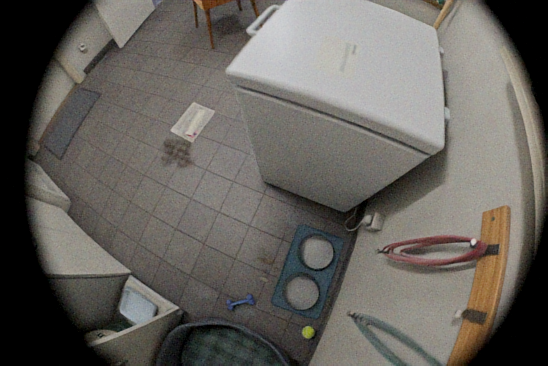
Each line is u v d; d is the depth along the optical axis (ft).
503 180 0.906
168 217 3.792
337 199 3.218
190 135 4.422
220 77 5.031
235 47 5.461
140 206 3.848
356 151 1.806
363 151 1.760
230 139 4.394
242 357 2.771
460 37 1.722
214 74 5.073
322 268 3.395
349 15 1.790
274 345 2.824
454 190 1.401
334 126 1.613
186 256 3.551
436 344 0.887
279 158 2.639
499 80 1.055
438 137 1.300
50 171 4.069
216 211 3.859
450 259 0.997
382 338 1.464
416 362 0.943
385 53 1.587
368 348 1.568
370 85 1.439
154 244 3.598
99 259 2.736
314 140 1.924
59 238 2.311
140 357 1.952
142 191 3.960
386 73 1.494
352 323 2.161
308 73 1.463
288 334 3.120
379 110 1.359
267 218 3.833
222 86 4.920
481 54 1.307
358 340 1.820
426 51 1.648
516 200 0.763
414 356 0.996
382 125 1.373
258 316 3.226
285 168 2.877
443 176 1.620
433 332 0.974
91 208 3.781
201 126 4.499
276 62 1.500
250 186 4.041
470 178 1.243
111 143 4.361
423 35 1.754
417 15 2.467
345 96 1.393
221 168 4.162
